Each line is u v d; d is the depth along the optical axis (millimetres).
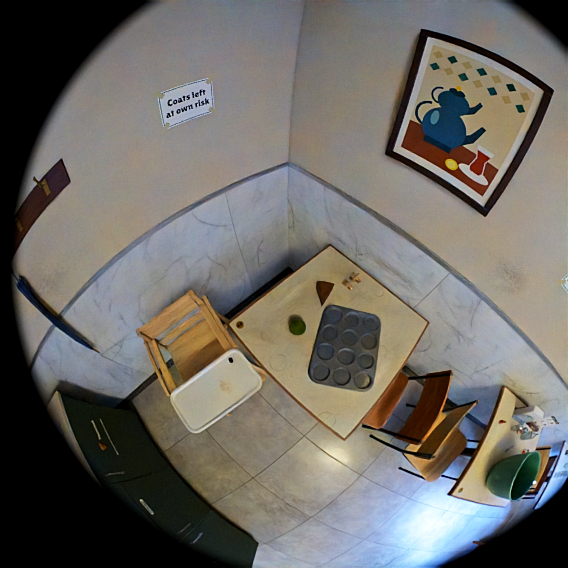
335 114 675
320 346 822
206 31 244
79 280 356
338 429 614
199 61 331
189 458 742
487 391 887
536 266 444
